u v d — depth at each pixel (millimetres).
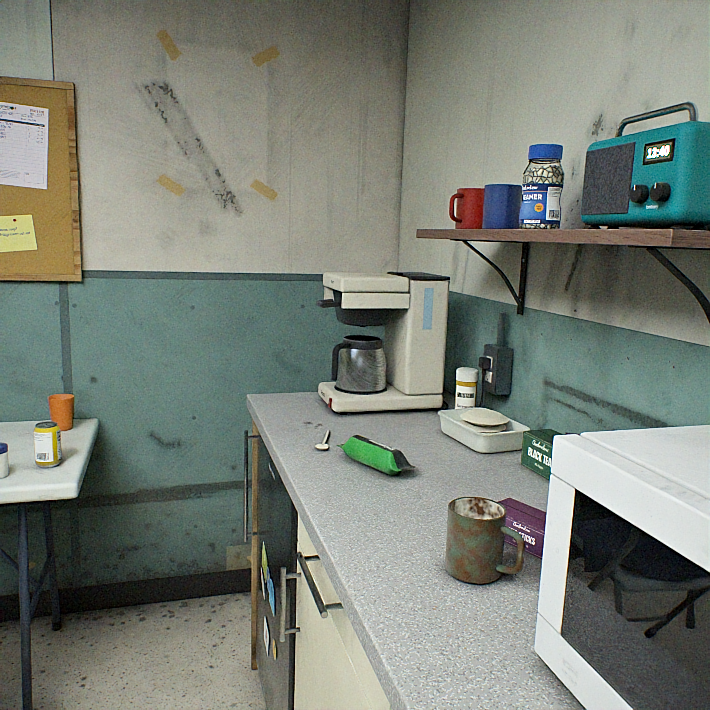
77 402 2220
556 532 685
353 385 1741
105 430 2263
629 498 576
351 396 1715
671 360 1137
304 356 2414
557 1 1442
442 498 1189
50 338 2160
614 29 1263
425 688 686
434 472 1320
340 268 2393
